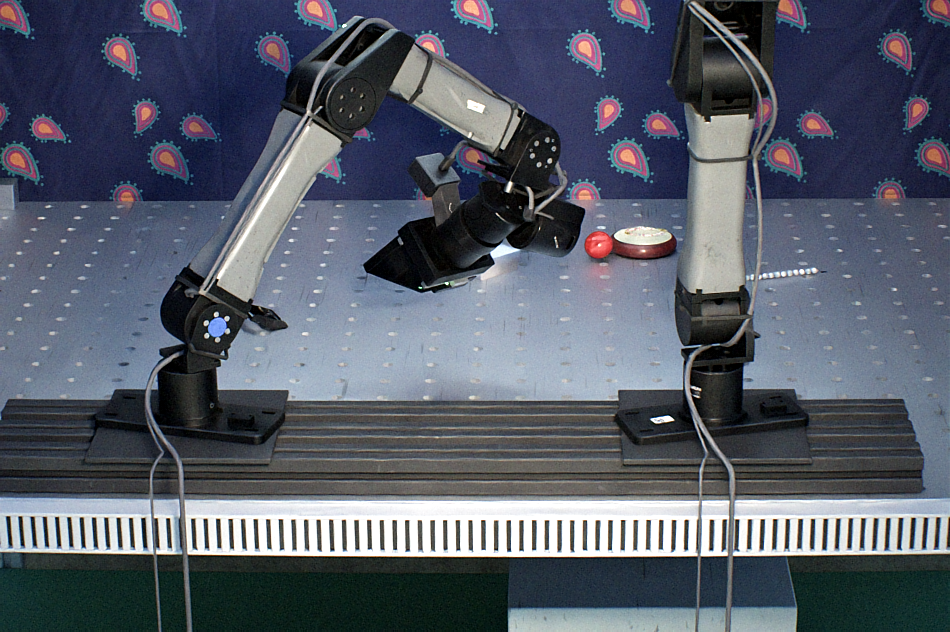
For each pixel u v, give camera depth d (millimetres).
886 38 3347
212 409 2554
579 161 3424
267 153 2553
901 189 3410
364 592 3510
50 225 3379
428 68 2584
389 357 2875
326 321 2995
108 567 3893
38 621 3437
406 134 3426
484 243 2712
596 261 3186
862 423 2546
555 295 3066
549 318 2988
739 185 2446
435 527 2465
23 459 2514
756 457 2455
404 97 2586
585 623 2935
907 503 2457
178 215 3410
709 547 2459
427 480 2497
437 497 2497
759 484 2477
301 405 2633
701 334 2500
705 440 2500
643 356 2859
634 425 2517
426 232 2766
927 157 3394
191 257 3236
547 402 2625
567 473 2492
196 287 2510
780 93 3379
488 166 2700
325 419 2609
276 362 2867
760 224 2459
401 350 2896
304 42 3395
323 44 2590
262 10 3384
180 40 3403
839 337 2902
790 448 2475
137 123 3443
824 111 3383
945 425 2638
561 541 2465
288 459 2497
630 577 3005
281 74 3410
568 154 3422
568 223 2732
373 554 2476
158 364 2540
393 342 2922
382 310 3028
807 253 3197
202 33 3399
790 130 3394
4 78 3433
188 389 2533
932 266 3136
